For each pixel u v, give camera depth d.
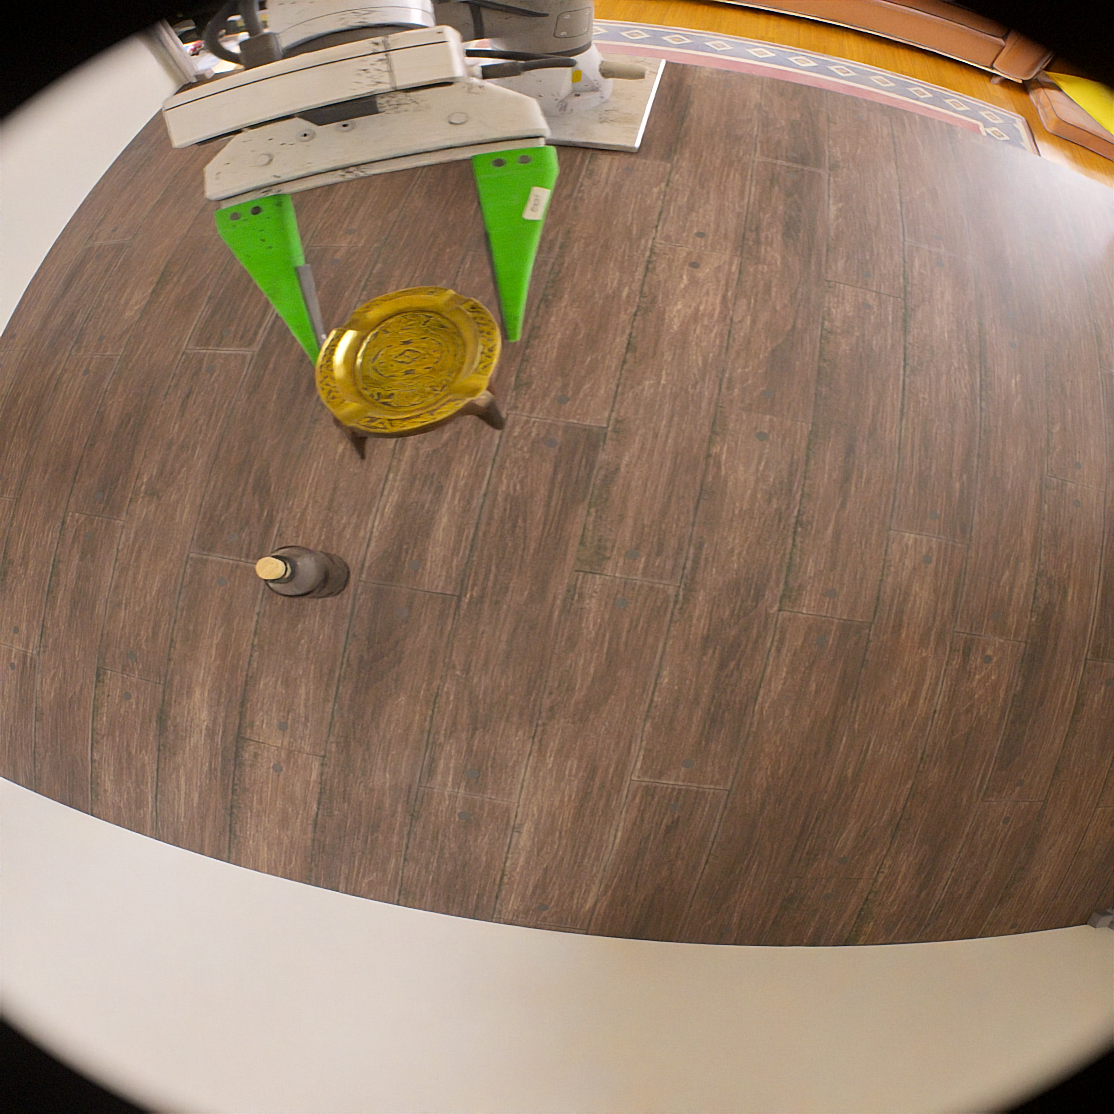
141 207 0.515
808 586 0.486
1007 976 0.374
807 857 0.471
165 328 0.503
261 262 0.230
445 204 0.510
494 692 0.481
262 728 0.479
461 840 0.473
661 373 0.498
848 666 0.482
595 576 0.487
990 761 0.476
